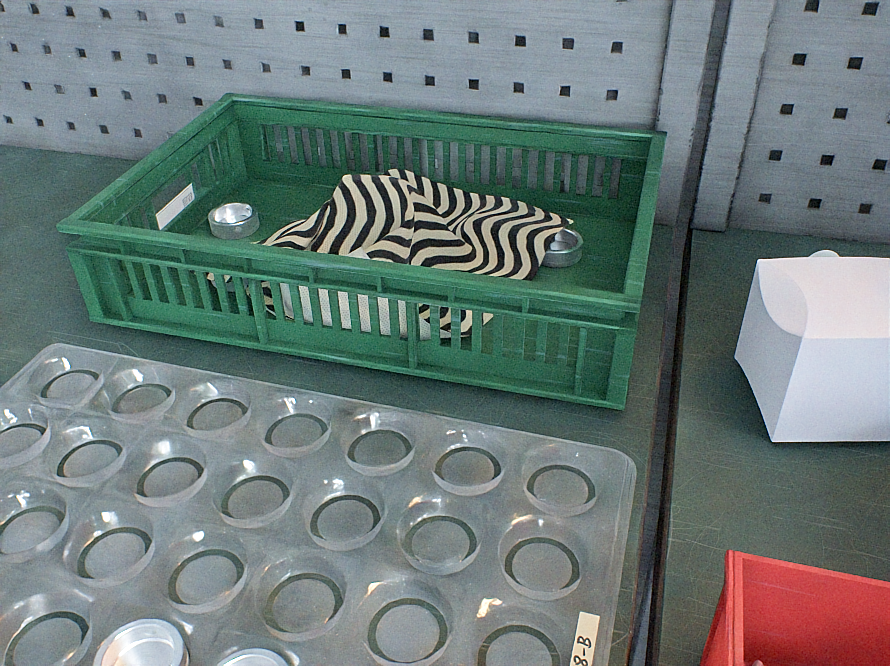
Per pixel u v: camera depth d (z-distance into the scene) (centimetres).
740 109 61.7
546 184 71.2
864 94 59.8
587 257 63.2
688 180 71.0
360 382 54.1
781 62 60.0
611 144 63.8
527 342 54.9
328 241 58.6
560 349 49.3
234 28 70.5
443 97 69.0
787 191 65.7
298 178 73.9
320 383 54.1
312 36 69.0
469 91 68.0
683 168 65.7
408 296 49.3
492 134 66.1
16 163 82.2
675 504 45.2
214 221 66.3
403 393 53.1
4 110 83.0
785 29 58.6
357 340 53.5
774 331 46.6
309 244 59.3
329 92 71.7
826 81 59.9
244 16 69.6
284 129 71.2
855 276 47.6
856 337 43.5
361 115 68.5
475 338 50.6
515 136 65.6
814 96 60.8
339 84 70.9
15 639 39.5
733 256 65.2
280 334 55.1
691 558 42.3
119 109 79.0
